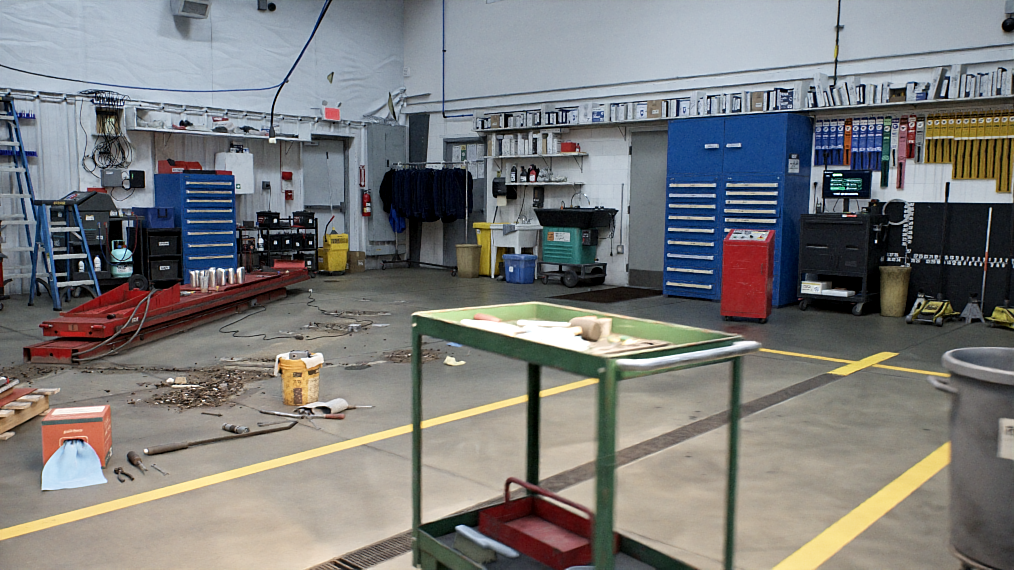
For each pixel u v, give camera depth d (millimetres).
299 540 2989
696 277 10156
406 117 14539
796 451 4113
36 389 4671
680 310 9257
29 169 10081
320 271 12952
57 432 3669
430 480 3632
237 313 8628
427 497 3427
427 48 14024
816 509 3346
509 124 12652
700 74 10658
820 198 9798
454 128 13768
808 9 9707
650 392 5325
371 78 13926
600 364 1802
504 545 2481
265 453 3987
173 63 11443
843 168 9595
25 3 10065
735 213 9726
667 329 2255
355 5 13591
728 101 10163
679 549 2948
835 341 7336
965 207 8775
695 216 10102
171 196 10880
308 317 8417
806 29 9739
